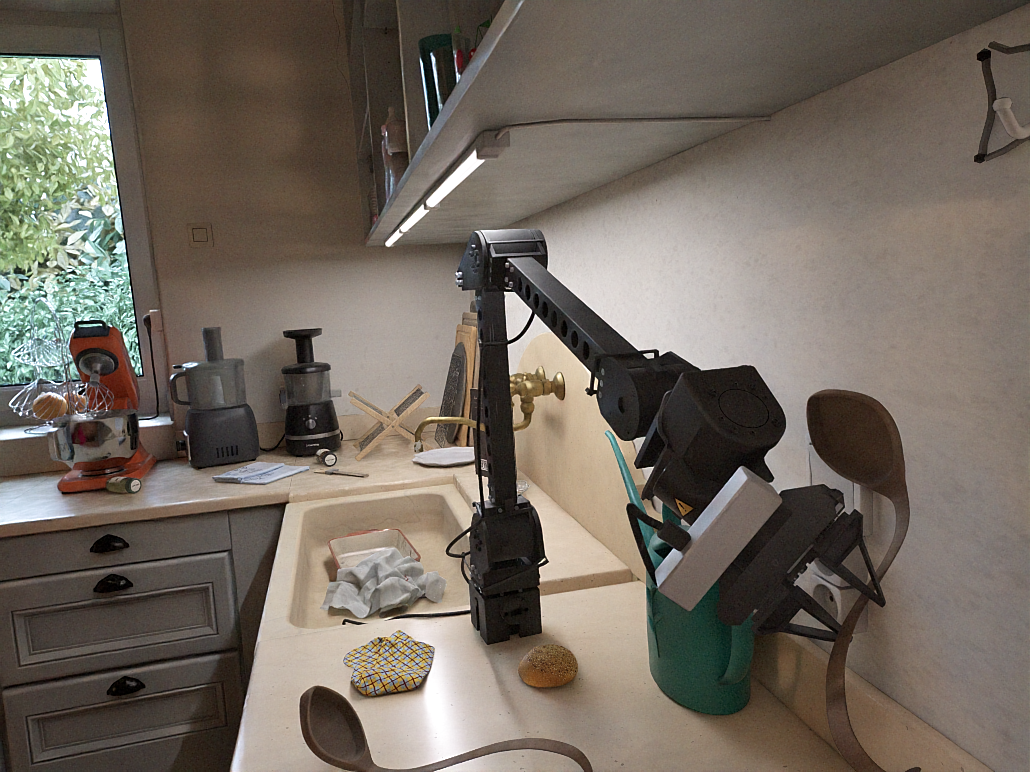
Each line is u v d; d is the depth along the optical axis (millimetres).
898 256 680
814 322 805
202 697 2087
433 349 2761
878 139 693
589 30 525
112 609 2007
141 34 2432
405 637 1085
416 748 852
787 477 879
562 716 896
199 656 2069
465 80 659
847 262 746
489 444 1065
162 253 2516
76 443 2140
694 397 520
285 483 2126
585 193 1460
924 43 614
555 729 871
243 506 2026
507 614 1077
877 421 637
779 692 899
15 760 1978
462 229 2116
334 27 2561
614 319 1369
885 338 705
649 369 618
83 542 1964
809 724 845
